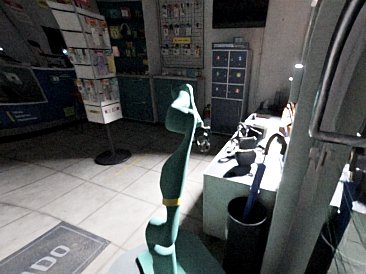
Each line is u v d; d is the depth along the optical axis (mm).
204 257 953
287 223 842
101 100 2011
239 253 1006
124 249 1312
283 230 865
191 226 1501
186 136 690
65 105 3271
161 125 3575
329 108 570
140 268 896
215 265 917
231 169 1193
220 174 1141
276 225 869
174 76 3136
